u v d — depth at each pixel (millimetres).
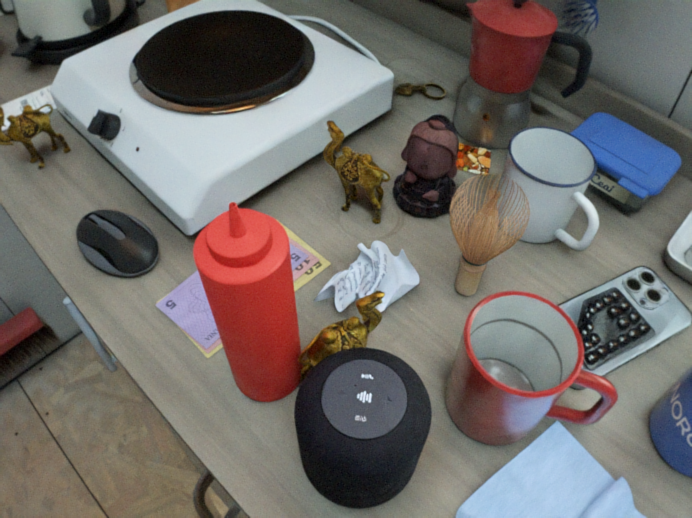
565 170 527
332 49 610
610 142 548
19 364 1238
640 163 529
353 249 518
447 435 409
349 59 598
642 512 371
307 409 311
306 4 817
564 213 491
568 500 376
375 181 501
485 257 425
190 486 1219
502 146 608
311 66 581
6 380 1345
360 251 517
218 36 602
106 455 1255
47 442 1267
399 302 482
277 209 548
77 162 590
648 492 380
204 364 442
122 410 1327
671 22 529
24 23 684
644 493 379
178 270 500
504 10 512
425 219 543
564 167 526
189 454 889
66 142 593
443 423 414
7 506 1166
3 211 1082
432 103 663
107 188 564
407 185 530
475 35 533
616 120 574
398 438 300
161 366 439
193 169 485
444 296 487
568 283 498
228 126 522
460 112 608
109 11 653
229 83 541
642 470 390
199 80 544
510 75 538
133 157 524
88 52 608
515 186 487
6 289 1195
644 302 473
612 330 453
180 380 432
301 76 567
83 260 505
